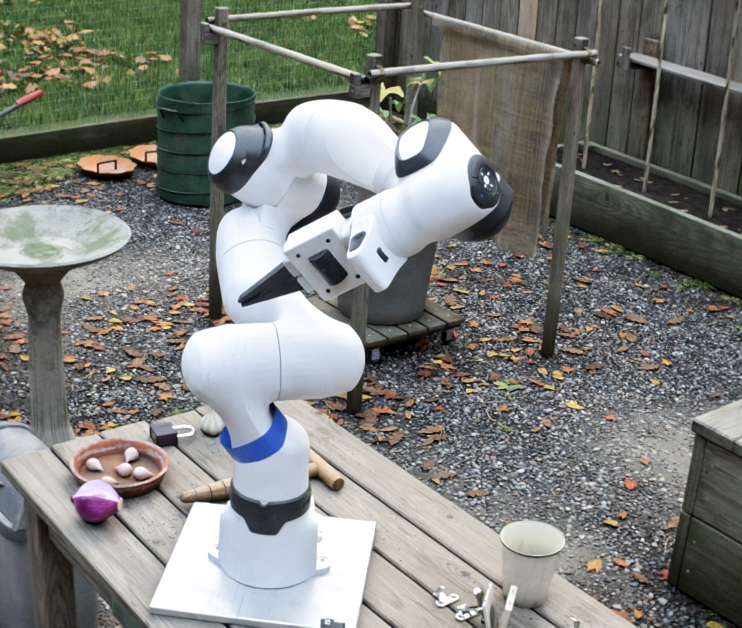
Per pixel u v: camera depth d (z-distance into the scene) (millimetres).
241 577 1901
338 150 1824
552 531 1926
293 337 1790
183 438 2310
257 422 1798
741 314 5264
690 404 4468
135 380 4371
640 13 6250
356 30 10225
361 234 1612
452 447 4089
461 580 1969
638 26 6280
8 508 2812
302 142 1878
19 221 3657
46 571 2258
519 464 4011
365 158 1825
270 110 7526
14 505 2800
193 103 5885
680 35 6078
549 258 5709
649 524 3724
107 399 4237
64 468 2202
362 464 2284
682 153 6229
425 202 1584
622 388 4561
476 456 4052
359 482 2229
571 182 4503
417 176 1608
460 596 1930
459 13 7322
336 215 1671
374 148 1828
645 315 5191
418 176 1607
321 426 2405
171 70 8509
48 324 3566
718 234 5450
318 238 1664
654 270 5690
